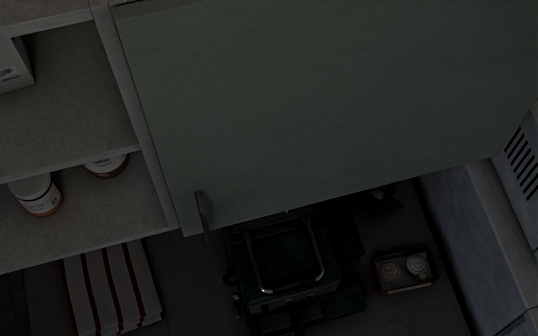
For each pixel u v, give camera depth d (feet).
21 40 3.318
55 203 4.029
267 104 2.994
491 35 3.005
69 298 5.727
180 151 3.149
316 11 2.507
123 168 4.184
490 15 2.859
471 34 2.951
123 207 4.105
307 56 2.750
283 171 3.652
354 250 5.119
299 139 3.374
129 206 4.108
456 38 2.945
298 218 5.047
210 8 2.330
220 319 5.746
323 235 4.996
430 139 3.817
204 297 5.820
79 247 4.001
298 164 3.626
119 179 4.178
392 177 4.163
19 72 3.215
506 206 5.033
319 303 5.657
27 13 2.256
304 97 3.029
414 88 3.239
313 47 2.706
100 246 4.032
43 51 3.405
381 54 2.892
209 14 2.356
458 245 5.722
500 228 4.964
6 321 5.715
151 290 5.781
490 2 2.773
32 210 3.985
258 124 3.128
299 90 2.965
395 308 5.801
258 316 5.609
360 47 2.800
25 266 3.986
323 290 4.981
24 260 3.966
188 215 3.816
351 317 5.766
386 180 4.179
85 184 4.162
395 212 6.150
